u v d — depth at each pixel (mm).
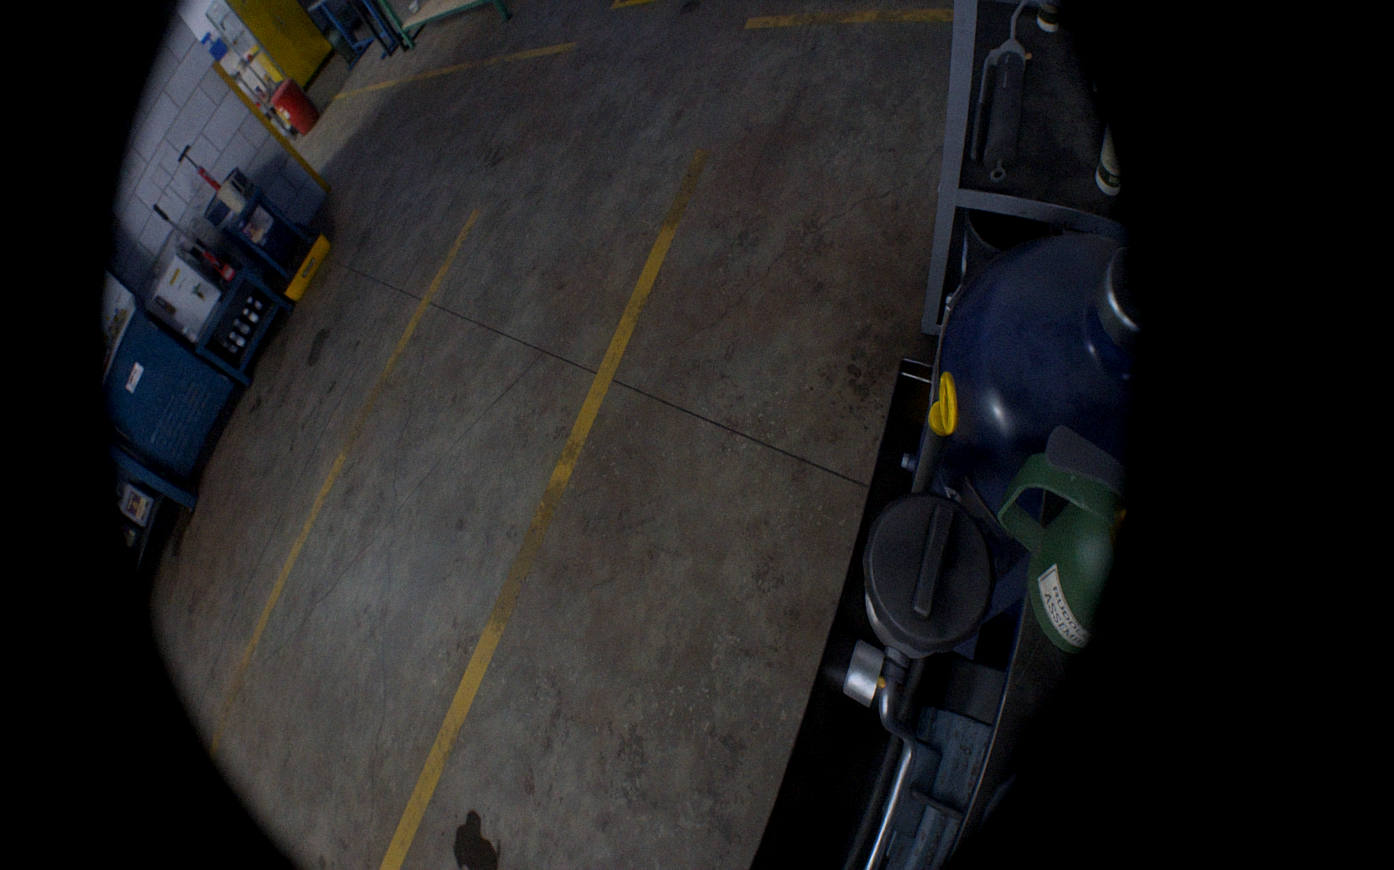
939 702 808
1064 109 755
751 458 1285
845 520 1114
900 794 417
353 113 4514
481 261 2277
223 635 2015
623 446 1482
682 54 2272
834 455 1190
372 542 1804
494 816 1163
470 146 2877
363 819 1308
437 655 1456
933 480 540
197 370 2695
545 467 1583
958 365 565
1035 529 269
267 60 5831
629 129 2194
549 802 1125
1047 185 720
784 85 1857
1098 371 420
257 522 2255
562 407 1661
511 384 1825
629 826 1028
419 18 4161
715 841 943
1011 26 847
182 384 2628
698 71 2152
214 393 2802
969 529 336
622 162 2109
